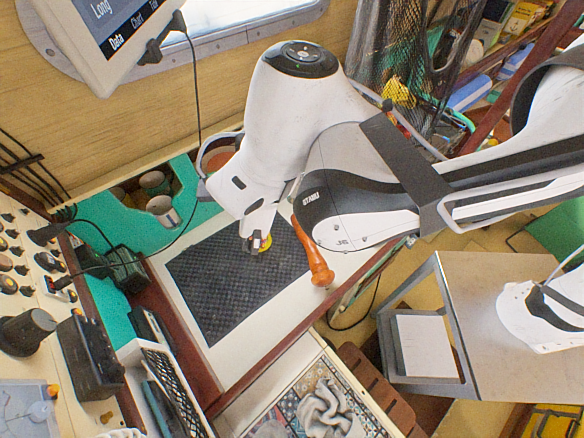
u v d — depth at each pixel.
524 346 0.635
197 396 0.526
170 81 0.497
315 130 0.252
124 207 0.598
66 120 0.429
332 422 0.539
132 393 0.384
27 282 0.325
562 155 0.158
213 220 0.833
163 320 0.611
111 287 0.570
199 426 0.392
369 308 1.524
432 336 1.218
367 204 0.197
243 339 0.630
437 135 1.067
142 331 0.529
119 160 0.548
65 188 0.511
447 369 1.140
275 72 0.205
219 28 0.496
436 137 1.137
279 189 0.317
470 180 0.175
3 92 0.354
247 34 0.529
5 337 0.242
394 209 0.196
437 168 0.190
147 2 0.212
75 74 0.389
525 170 0.165
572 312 0.515
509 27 1.749
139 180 0.794
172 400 0.378
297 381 0.611
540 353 0.622
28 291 0.309
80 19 0.149
